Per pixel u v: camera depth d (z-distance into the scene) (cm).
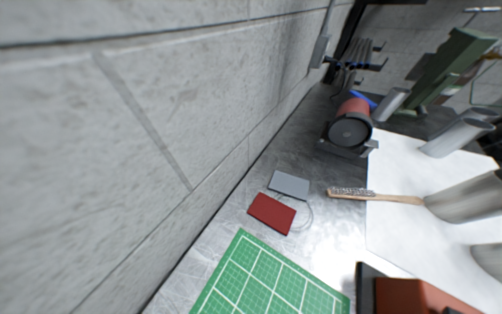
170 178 19.5
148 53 12.0
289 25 31.3
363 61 111.4
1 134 8.2
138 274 22.2
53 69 8.6
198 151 22.2
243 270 27.3
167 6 11.9
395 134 57.0
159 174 17.7
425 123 62.7
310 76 76.5
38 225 10.8
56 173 10.4
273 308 24.2
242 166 42.2
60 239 12.2
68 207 11.7
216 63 18.4
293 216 33.5
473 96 178.7
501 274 27.5
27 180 9.5
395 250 30.5
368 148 41.5
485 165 47.2
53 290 13.4
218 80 19.8
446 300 18.5
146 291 25.9
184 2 12.8
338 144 46.5
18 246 10.4
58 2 8.0
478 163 47.7
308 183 39.7
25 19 7.5
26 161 9.1
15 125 8.4
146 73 12.4
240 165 40.4
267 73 31.8
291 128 58.3
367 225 33.6
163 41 12.5
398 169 45.1
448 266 29.2
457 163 47.5
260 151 52.3
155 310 24.1
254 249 29.6
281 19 27.8
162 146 16.5
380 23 174.0
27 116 8.5
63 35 8.5
